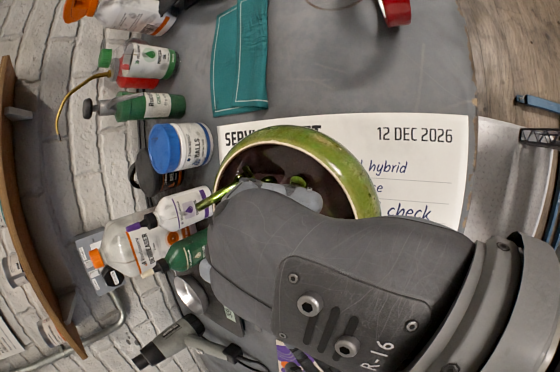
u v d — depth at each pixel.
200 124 0.286
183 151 0.250
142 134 0.404
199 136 0.271
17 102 0.150
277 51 0.215
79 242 0.288
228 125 0.272
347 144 0.200
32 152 0.206
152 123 0.382
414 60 0.150
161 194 0.411
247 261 0.059
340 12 0.170
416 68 0.151
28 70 0.153
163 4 0.242
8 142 0.133
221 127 0.279
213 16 0.251
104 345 0.311
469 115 0.135
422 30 0.137
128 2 0.199
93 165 0.344
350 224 0.055
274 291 0.055
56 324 0.160
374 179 0.193
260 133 0.181
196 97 0.296
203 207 0.208
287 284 0.051
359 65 0.177
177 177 0.334
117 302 0.361
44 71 0.192
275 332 0.057
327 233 0.054
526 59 0.465
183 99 0.307
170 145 0.231
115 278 0.339
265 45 0.209
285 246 0.055
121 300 0.393
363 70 0.176
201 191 0.303
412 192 0.177
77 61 0.257
